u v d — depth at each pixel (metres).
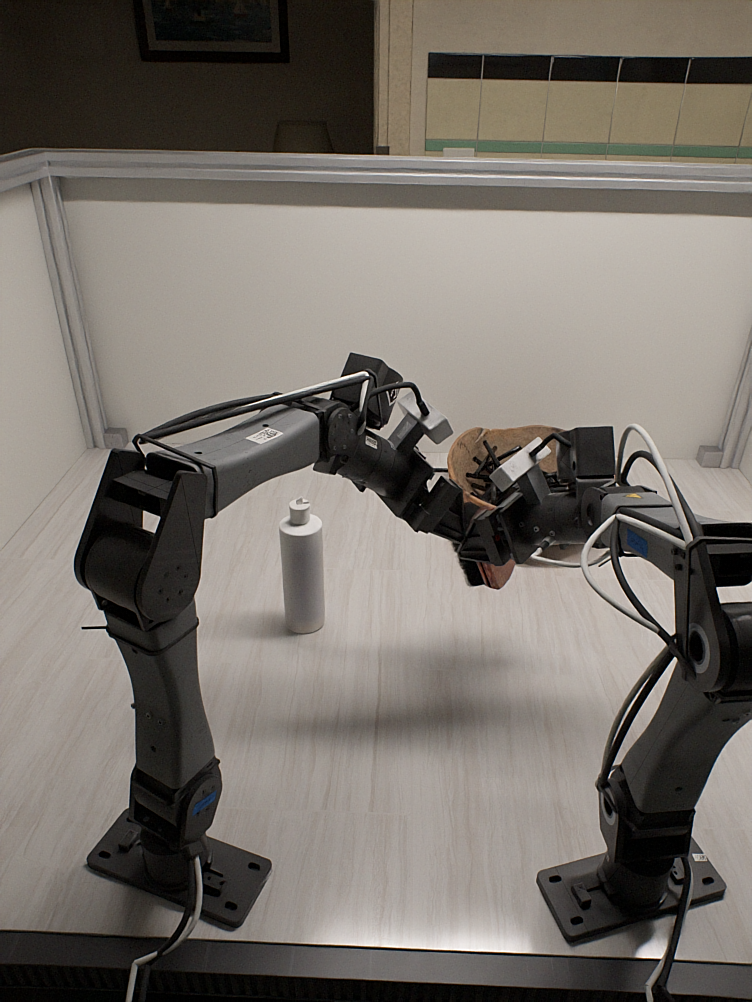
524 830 0.854
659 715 0.651
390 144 1.777
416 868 0.812
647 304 1.480
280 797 0.886
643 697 0.630
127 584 0.584
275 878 0.800
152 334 1.552
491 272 1.459
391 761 0.933
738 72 1.689
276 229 1.433
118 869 0.795
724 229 1.402
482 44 1.681
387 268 1.462
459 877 0.804
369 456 0.841
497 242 1.430
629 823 0.717
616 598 1.223
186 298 1.510
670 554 0.614
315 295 1.495
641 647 1.122
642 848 0.748
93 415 1.611
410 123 1.768
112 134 3.218
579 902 0.770
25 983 0.745
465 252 1.441
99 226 1.443
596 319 1.500
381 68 1.701
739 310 1.480
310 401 0.763
